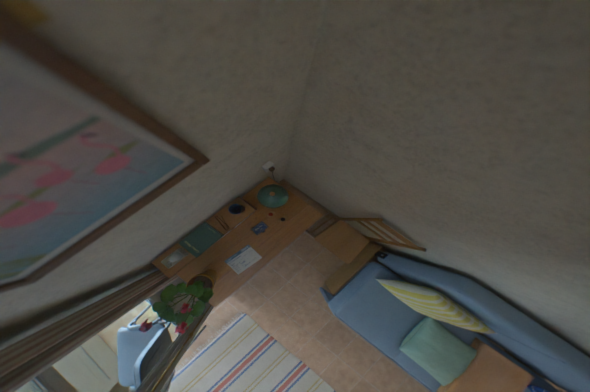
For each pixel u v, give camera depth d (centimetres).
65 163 19.0
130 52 15.5
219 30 18.9
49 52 11.5
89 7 12.1
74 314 52.9
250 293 156.6
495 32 18.5
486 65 20.9
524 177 29.3
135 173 27.5
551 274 46.3
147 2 13.7
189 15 16.1
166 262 83.0
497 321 76.4
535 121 22.5
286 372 141.9
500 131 25.8
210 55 20.5
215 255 94.2
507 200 35.2
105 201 28.2
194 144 32.6
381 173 55.4
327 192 115.5
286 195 70.6
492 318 77.2
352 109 40.0
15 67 11.6
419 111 30.8
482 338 112.7
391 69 27.8
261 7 19.9
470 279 79.5
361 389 139.4
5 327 42.7
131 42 15.0
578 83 18.0
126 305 68.5
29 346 41.8
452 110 27.4
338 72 34.1
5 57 11.1
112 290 84.6
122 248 50.4
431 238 74.7
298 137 70.7
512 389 100.9
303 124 59.4
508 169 29.8
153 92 19.7
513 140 25.8
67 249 31.6
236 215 90.4
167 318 63.3
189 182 44.1
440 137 32.5
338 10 25.4
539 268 47.3
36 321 52.8
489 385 102.5
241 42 21.8
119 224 38.4
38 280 32.7
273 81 32.7
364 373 142.0
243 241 96.0
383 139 42.1
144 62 16.8
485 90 22.9
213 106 27.7
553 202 29.9
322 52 32.6
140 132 22.0
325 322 151.0
